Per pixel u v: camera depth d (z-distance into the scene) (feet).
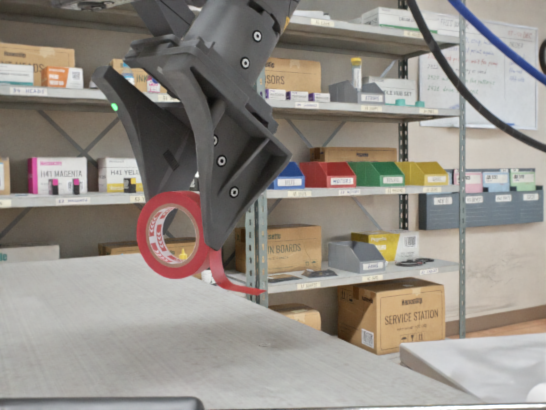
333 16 9.714
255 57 1.278
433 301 9.081
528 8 11.898
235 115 1.179
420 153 10.681
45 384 1.059
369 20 8.670
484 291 11.557
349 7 9.857
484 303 11.567
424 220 10.563
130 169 7.476
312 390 1.013
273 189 7.627
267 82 8.235
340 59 9.804
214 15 1.260
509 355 1.594
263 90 7.427
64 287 1.979
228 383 1.052
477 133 11.337
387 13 8.516
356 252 9.139
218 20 1.252
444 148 10.950
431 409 0.493
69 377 1.094
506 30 11.559
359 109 8.144
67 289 1.944
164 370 1.127
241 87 1.221
